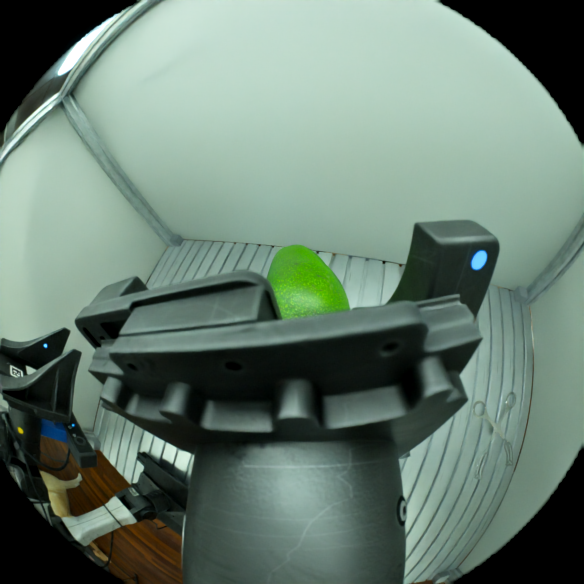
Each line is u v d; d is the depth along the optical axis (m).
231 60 0.205
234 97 0.279
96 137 0.357
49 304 0.380
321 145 0.340
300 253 0.164
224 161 0.431
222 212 0.605
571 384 0.130
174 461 0.436
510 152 0.170
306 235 0.593
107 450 0.461
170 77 0.230
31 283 0.309
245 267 0.670
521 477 0.152
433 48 0.099
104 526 0.125
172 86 0.252
